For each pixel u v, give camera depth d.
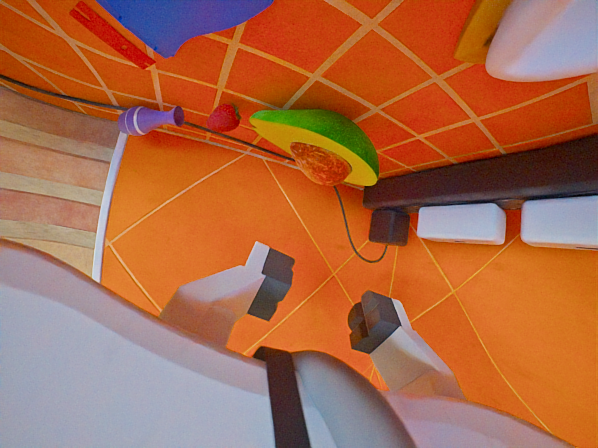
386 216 0.288
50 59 0.128
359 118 0.172
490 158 0.170
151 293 0.234
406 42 0.089
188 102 0.177
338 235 0.352
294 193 0.319
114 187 0.218
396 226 0.281
